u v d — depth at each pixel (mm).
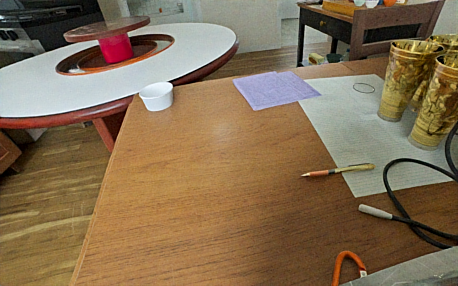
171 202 348
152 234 305
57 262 994
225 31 1306
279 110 533
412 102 488
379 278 70
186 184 376
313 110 522
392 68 405
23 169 1556
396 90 417
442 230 272
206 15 2797
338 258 252
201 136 477
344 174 363
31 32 1411
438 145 383
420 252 253
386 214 285
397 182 338
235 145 446
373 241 270
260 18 2956
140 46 1373
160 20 4460
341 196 330
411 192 321
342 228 289
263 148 432
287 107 541
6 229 1161
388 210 302
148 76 833
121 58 1163
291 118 504
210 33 1297
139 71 889
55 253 1029
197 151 440
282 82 641
